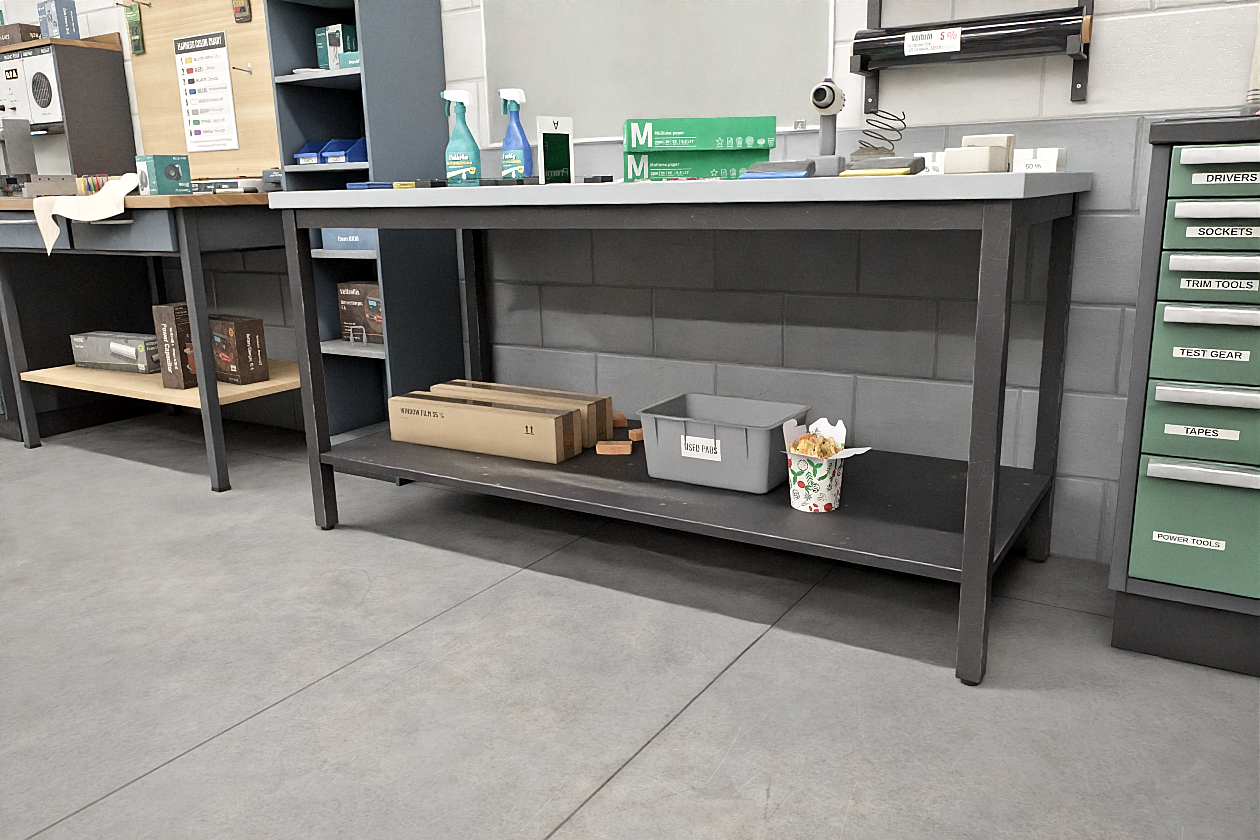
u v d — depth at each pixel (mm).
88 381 3314
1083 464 2249
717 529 1955
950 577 1717
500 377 3139
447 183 2794
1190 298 1612
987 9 2151
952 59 2117
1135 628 1842
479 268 3027
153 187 2831
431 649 1932
